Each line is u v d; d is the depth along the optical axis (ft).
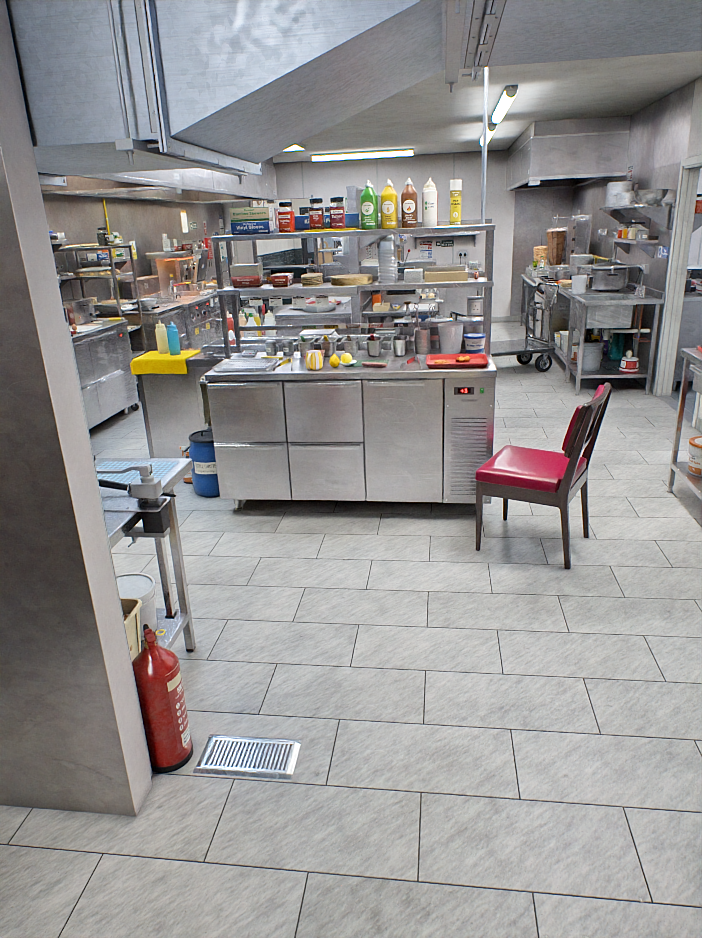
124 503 6.966
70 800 6.668
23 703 6.291
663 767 6.927
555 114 22.746
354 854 6.123
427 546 11.849
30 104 4.840
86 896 5.845
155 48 4.538
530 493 10.759
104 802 6.615
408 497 12.726
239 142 5.848
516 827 6.321
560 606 9.858
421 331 13.107
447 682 8.344
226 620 9.878
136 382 21.863
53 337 5.156
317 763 7.178
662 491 13.724
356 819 6.482
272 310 42.354
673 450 13.331
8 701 6.307
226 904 5.721
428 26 4.937
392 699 8.090
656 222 20.903
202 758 7.291
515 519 12.752
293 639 9.352
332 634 9.426
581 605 9.857
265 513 13.518
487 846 6.143
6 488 5.480
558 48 5.907
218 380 12.379
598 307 20.449
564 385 22.582
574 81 17.229
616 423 18.273
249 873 5.987
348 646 9.142
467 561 11.269
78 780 6.554
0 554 5.721
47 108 4.834
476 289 34.297
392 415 12.198
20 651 6.072
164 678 6.787
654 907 5.540
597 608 9.764
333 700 8.117
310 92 5.262
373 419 12.272
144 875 6.012
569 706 7.845
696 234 31.624
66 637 5.945
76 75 4.729
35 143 4.934
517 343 25.085
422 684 8.328
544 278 28.060
